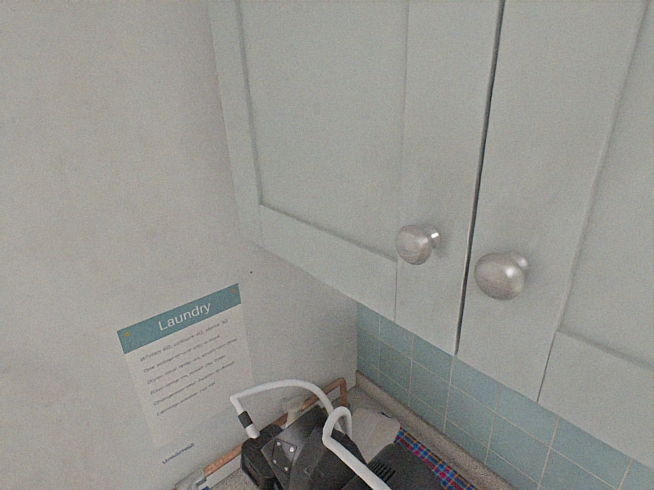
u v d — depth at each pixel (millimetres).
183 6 526
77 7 454
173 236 612
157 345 648
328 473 297
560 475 671
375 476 247
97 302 567
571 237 243
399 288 377
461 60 262
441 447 879
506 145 257
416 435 928
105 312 579
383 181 362
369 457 850
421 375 870
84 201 518
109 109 505
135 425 670
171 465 747
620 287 238
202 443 782
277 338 832
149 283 610
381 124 343
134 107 523
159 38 518
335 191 420
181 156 583
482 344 321
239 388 799
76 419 599
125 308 597
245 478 846
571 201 237
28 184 474
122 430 656
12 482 566
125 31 491
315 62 383
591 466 622
